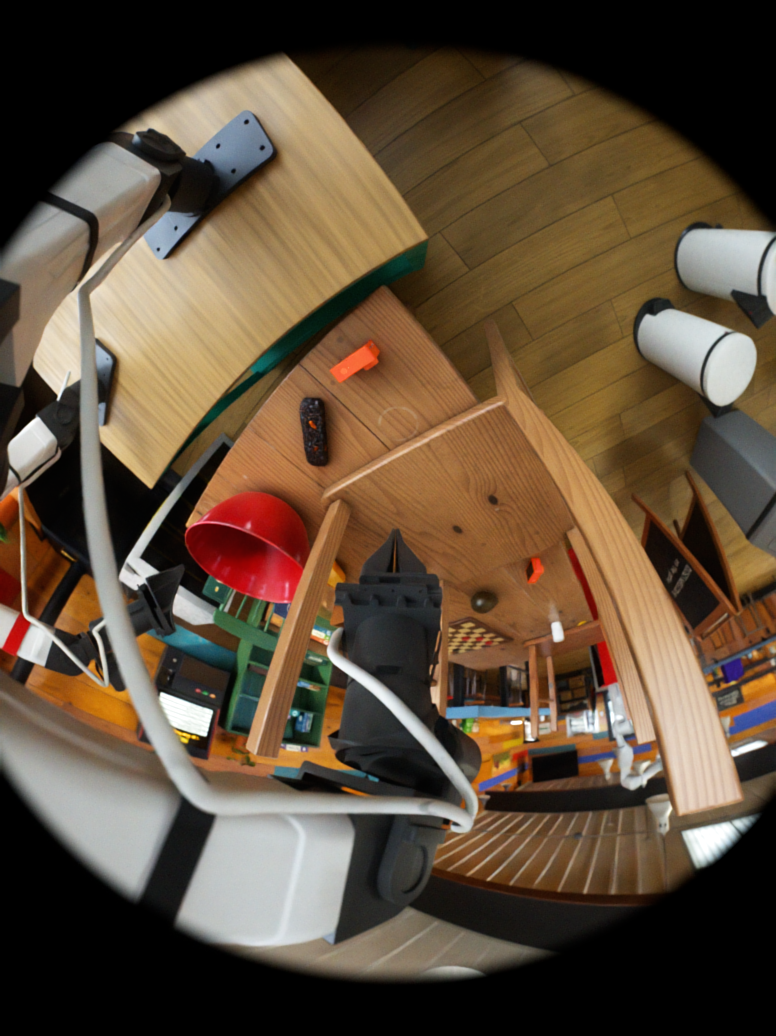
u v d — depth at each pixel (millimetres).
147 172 59
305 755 2262
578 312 765
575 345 865
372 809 66
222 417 1242
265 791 51
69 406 239
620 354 838
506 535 550
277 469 505
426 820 78
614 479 1320
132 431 394
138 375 311
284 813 54
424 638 196
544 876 1194
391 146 416
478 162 435
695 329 476
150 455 440
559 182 429
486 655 1319
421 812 72
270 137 109
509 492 466
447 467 441
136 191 60
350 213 183
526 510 494
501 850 1945
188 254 195
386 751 108
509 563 622
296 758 2171
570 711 5453
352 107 305
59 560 1278
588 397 1016
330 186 159
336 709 2884
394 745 107
